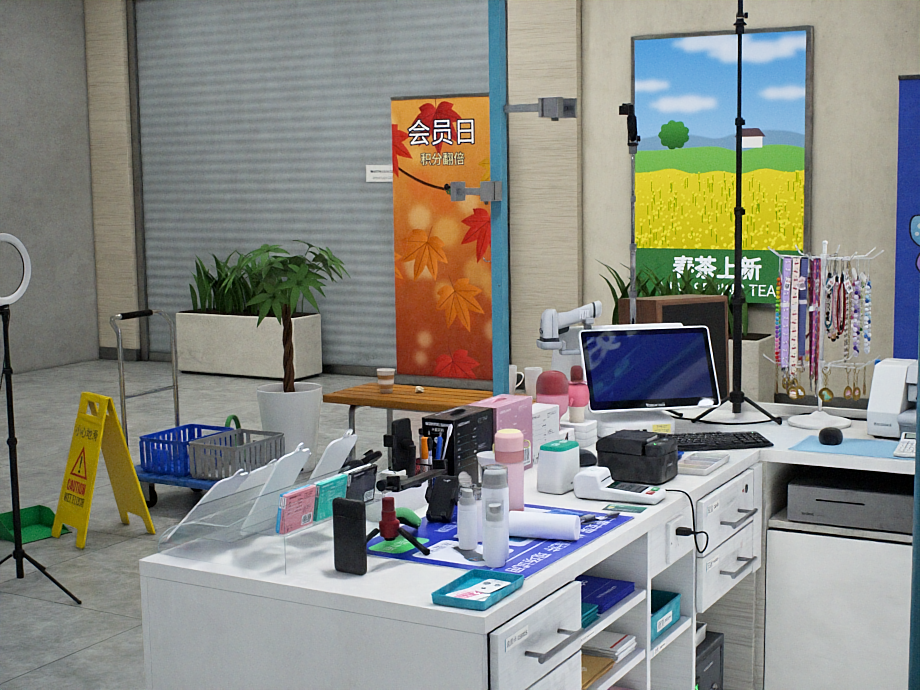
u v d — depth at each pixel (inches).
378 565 98.84
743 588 138.80
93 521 238.36
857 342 146.67
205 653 99.01
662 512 113.92
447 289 371.46
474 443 121.13
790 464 144.40
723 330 190.85
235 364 401.41
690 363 145.03
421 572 96.98
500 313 169.98
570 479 120.05
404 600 90.73
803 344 147.38
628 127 152.73
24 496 257.51
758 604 138.99
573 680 98.49
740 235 149.93
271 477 98.19
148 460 245.99
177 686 100.74
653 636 116.35
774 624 138.38
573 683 98.51
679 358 145.05
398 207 375.93
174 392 259.05
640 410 142.44
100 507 248.30
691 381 144.30
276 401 270.04
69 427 327.05
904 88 307.69
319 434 314.02
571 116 168.32
